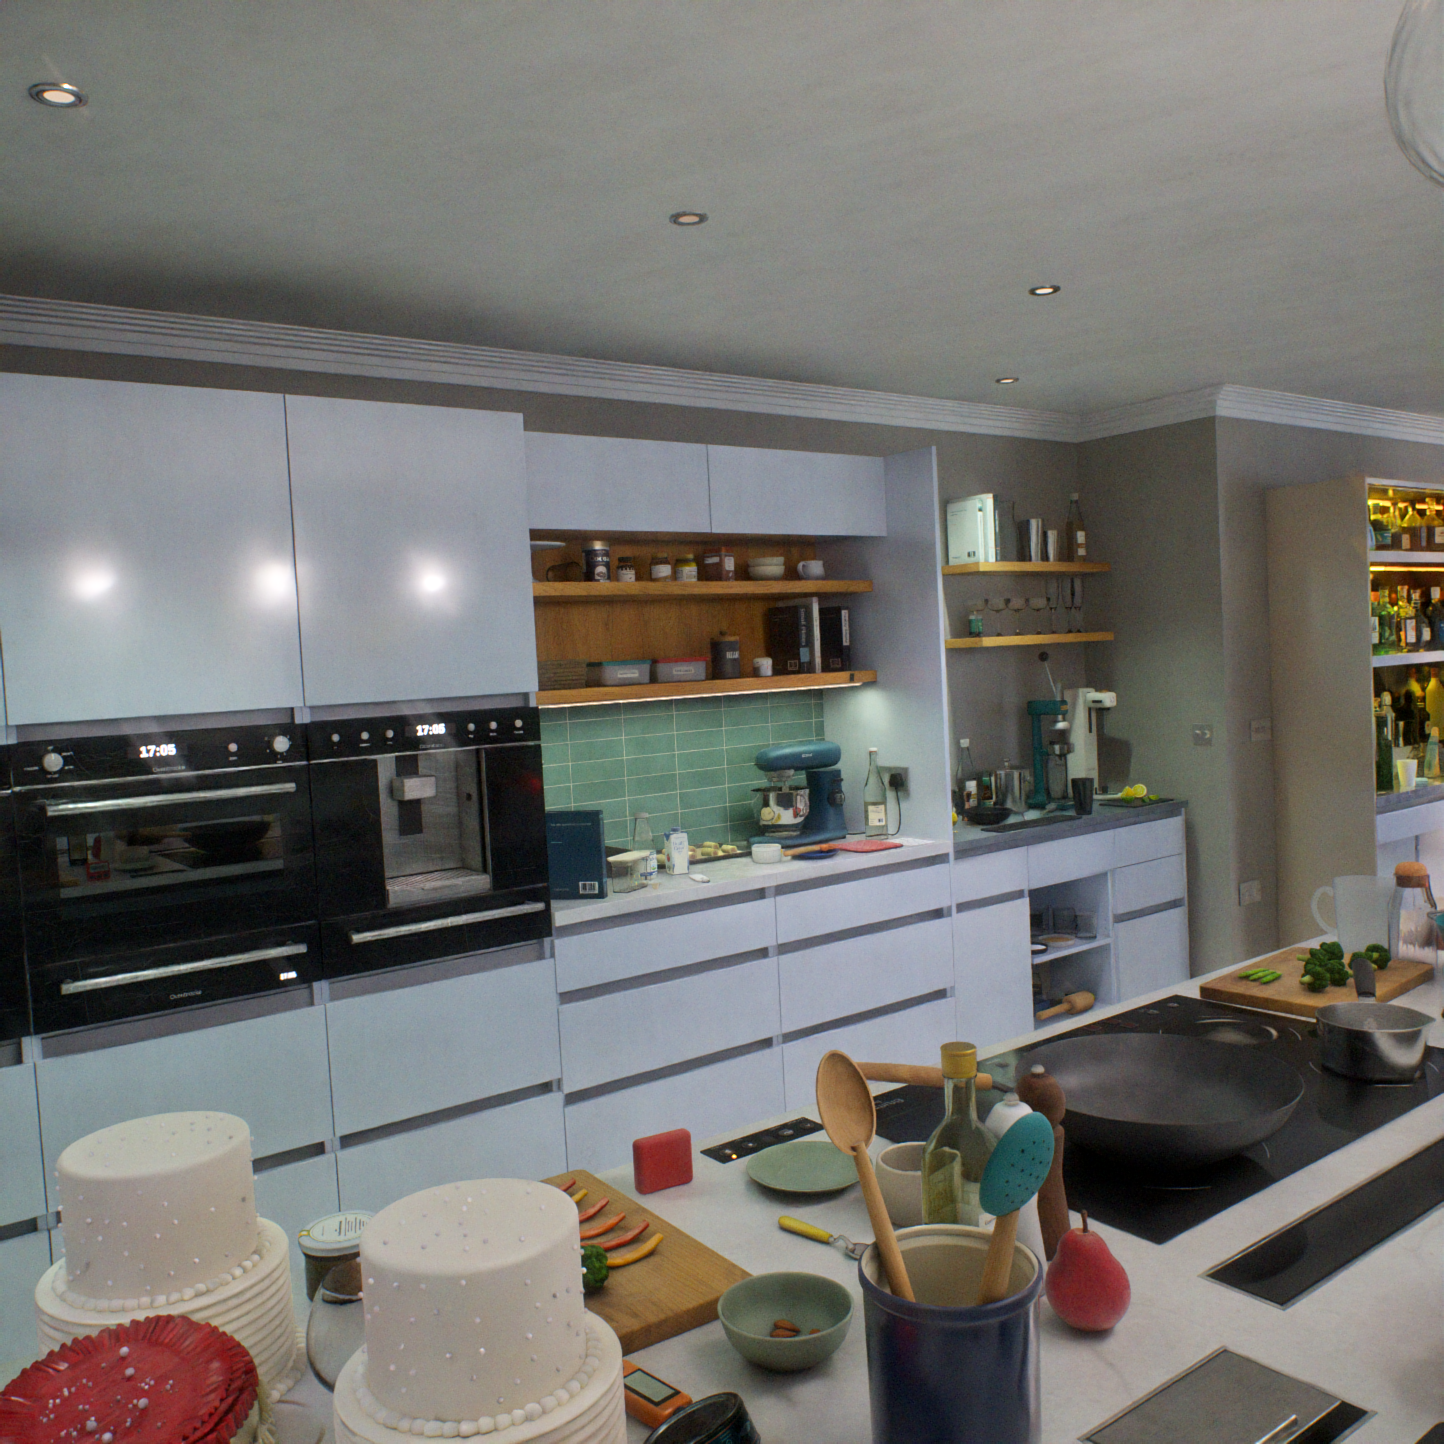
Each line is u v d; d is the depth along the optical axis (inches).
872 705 172.77
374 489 117.50
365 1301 35.03
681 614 166.24
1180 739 202.68
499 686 125.27
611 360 154.12
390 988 120.79
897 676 168.54
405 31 72.37
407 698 119.61
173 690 107.20
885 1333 36.01
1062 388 185.04
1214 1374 41.39
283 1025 112.94
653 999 136.41
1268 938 203.96
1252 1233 51.21
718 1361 43.94
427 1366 33.55
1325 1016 71.54
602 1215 54.16
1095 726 209.07
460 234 106.79
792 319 139.53
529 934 127.48
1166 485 201.44
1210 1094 63.13
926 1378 35.22
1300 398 200.68
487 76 78.48
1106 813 189.23
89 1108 103.55
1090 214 109.75
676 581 152.06
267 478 111.68
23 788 100.50
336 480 115.36
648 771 163.31
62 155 86.46
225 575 109.64
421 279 118.45
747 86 81.77
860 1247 51.61
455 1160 122.90
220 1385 34.89
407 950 119.82
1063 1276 44.29
